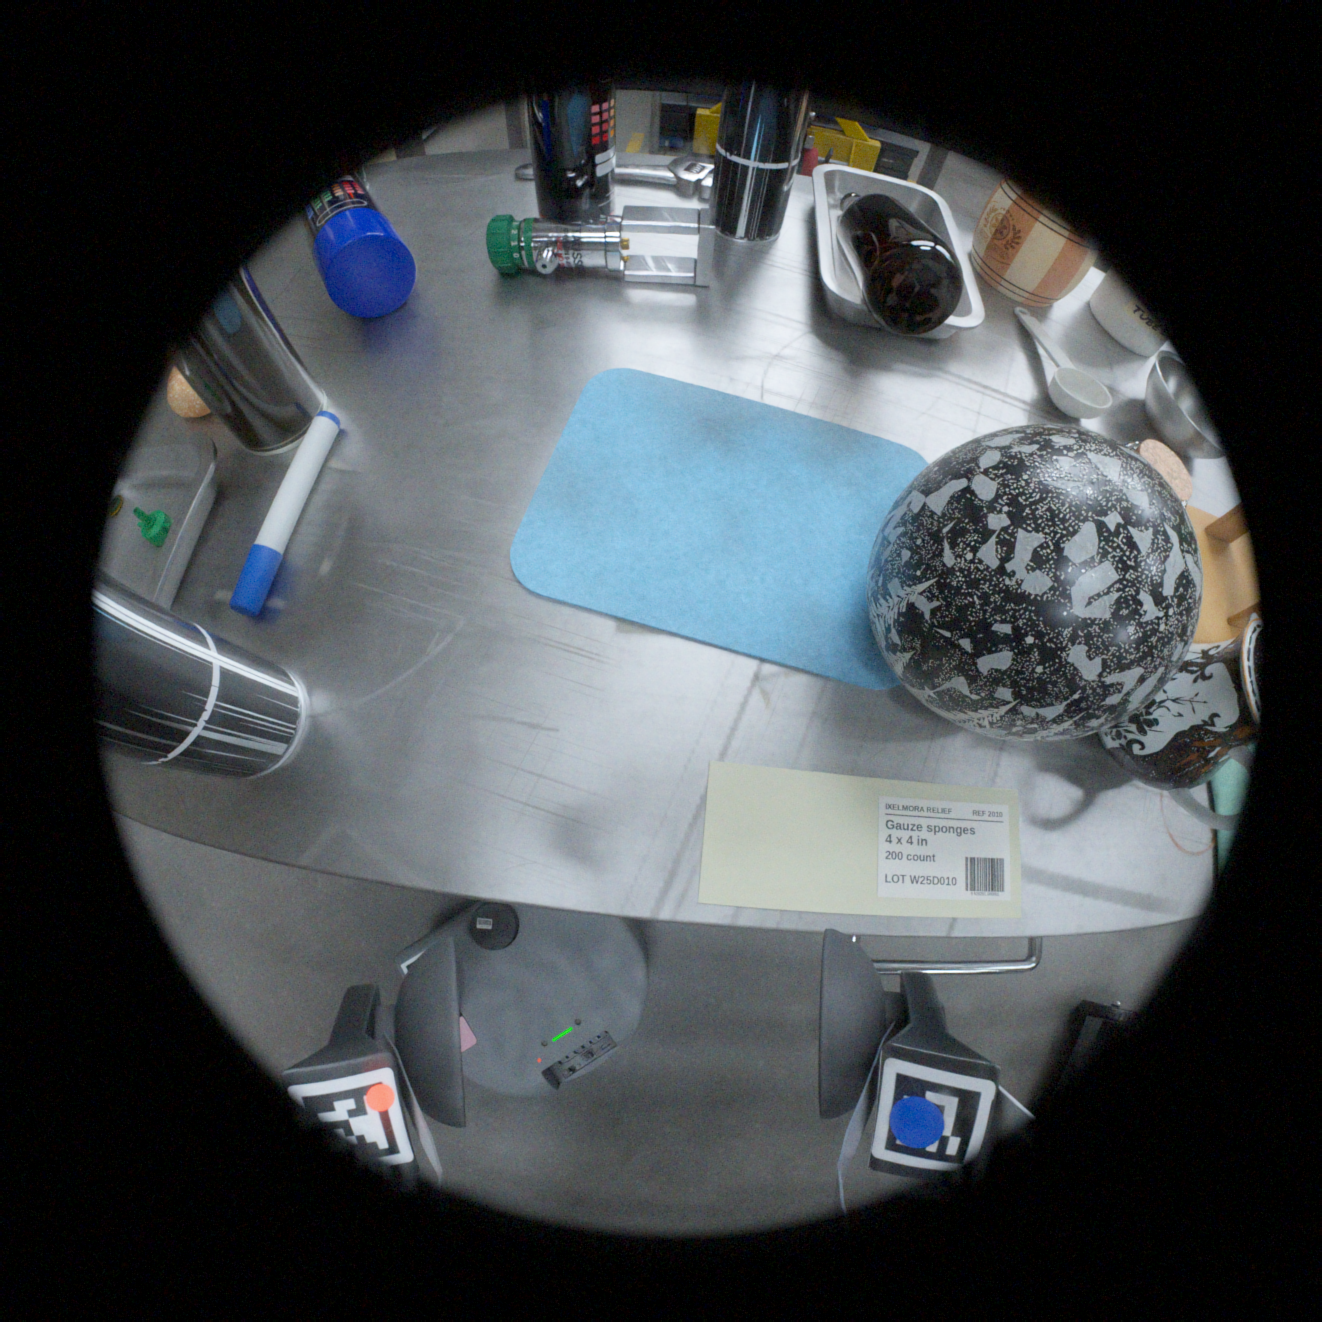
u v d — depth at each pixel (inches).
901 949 36.41
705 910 9.33
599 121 11.50
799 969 35.61
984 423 13.56
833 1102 3.41
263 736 8.62
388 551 11.09
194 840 8.91
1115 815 10.38
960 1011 35.15
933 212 15.74
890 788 10.22
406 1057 3.37
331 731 9.81
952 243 14.62
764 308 14.29
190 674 6.79
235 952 32.61
